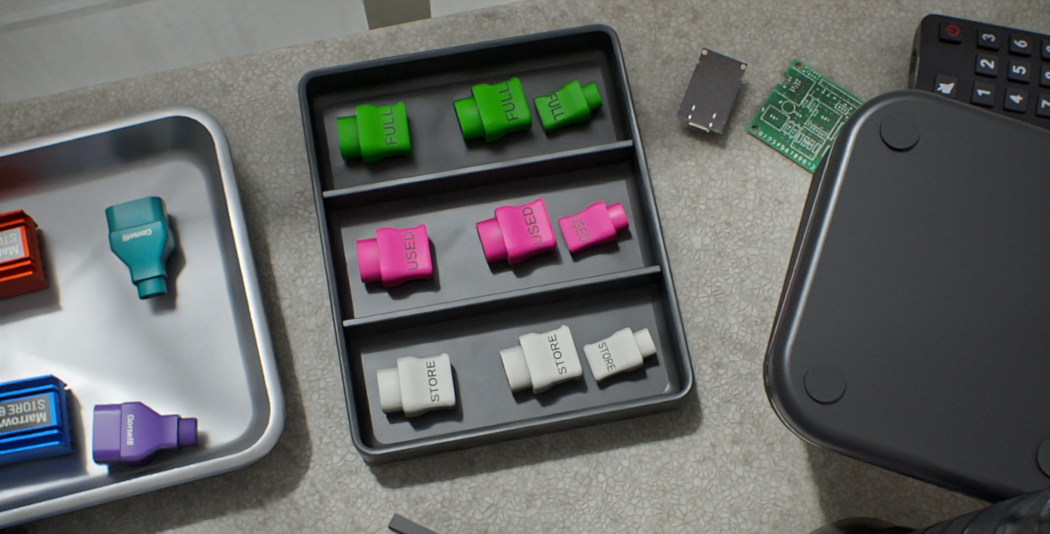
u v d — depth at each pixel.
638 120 0.528
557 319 0.502
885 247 0.337
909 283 0.336
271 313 0.504
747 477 0.493
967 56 0.517
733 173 0.523
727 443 0.496
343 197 0.498
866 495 0.493
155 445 0.472
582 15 0.539
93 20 0.601
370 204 0.510
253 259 0.484
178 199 0.509
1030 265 0.336
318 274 0.508
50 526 0.482
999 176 0.340
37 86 0.648
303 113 0.501
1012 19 0.544
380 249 0.493
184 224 0.507
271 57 0.530
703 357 0.504
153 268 0.488
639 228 0.512
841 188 0.340
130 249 0.488
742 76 0.524
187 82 0.527
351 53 0.532
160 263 0.490
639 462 0.494
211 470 0.463
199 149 0.509
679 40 0.537
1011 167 0.340
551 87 0.526
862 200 0.339
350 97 0.522
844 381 0.330
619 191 0.516
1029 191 0.339
